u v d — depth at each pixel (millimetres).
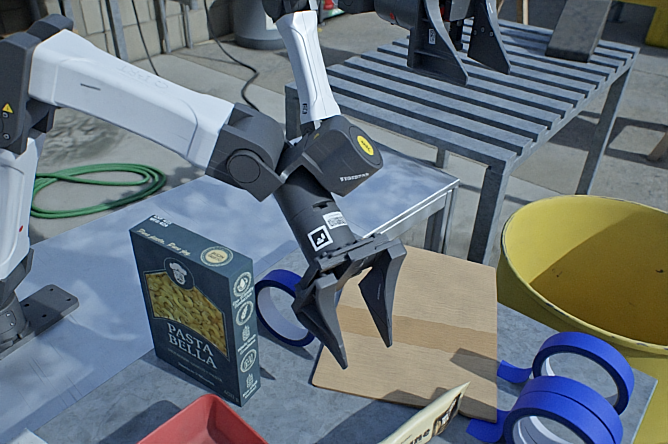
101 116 559
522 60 1622
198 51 3477
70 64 529
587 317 1206
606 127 1865
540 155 2476
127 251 961
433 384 659
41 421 688
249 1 3375
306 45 1029
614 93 1805
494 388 657
